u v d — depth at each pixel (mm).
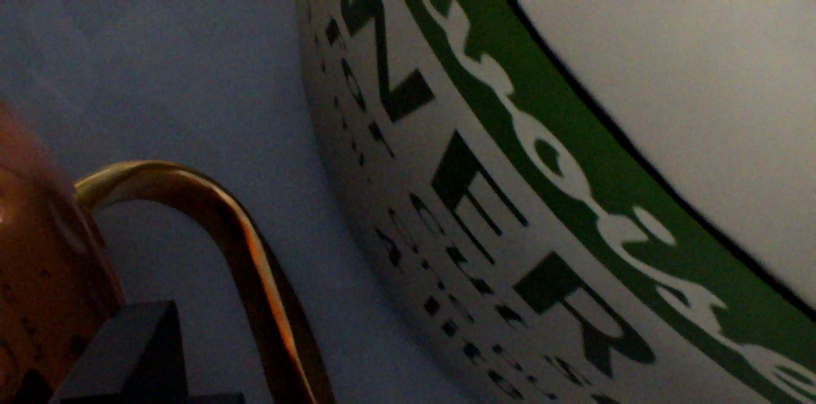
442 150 136
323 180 250
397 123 148
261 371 244
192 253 248
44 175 193
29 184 188
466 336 192
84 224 196
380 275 230
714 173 85
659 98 84
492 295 159
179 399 160
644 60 82
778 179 79
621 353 134
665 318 114
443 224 156
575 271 124
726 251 92
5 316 171
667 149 89
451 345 207
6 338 170
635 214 100
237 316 246
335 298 246
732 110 77
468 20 104
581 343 143
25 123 207
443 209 151
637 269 109
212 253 248
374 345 245
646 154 92
